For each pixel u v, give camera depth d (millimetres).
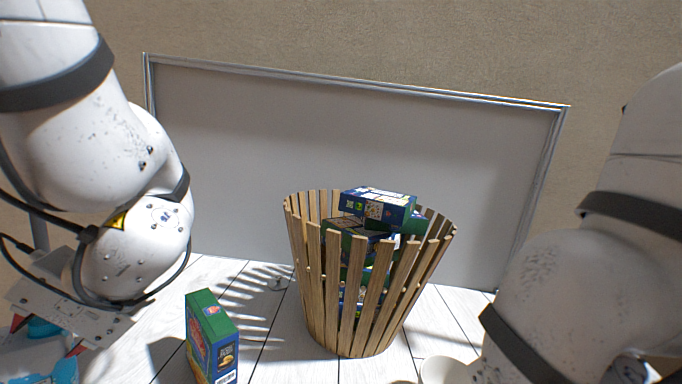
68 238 981
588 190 858
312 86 656
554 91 791
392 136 679
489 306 210
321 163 702
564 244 163
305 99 664
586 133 816
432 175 700
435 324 595
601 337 142
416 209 609
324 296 613
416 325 583
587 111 801
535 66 777
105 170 184
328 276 395
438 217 541
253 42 793
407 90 633
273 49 795
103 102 176
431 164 693
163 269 248
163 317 512
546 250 169
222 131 691
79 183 177
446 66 787
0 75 139
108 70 178
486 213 720
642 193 152
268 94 664
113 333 282
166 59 638
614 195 162
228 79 659
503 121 661
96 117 173
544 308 161
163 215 249
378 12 760
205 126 689
